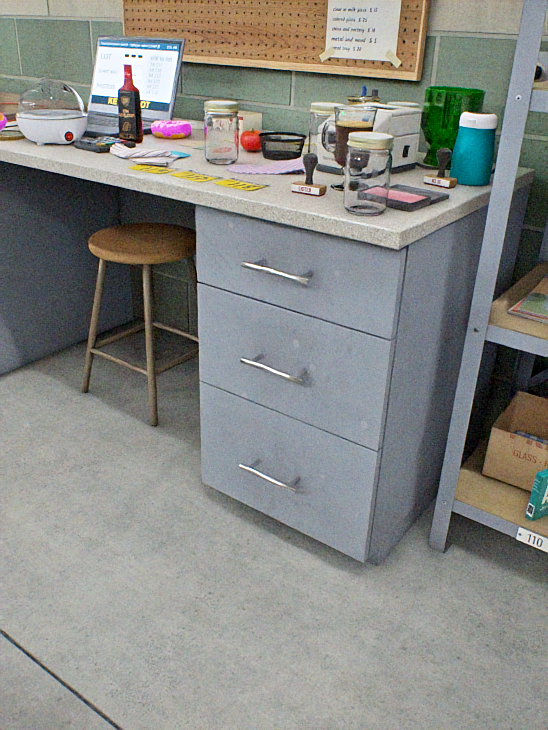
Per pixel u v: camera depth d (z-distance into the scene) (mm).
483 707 1138
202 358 1414
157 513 1559
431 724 1107
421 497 1545
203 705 1126
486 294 1200
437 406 1438
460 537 1519
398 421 1264
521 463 1418
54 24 2277
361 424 1225
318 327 1203
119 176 1329
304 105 1829
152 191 1290
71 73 2312
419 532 1530
